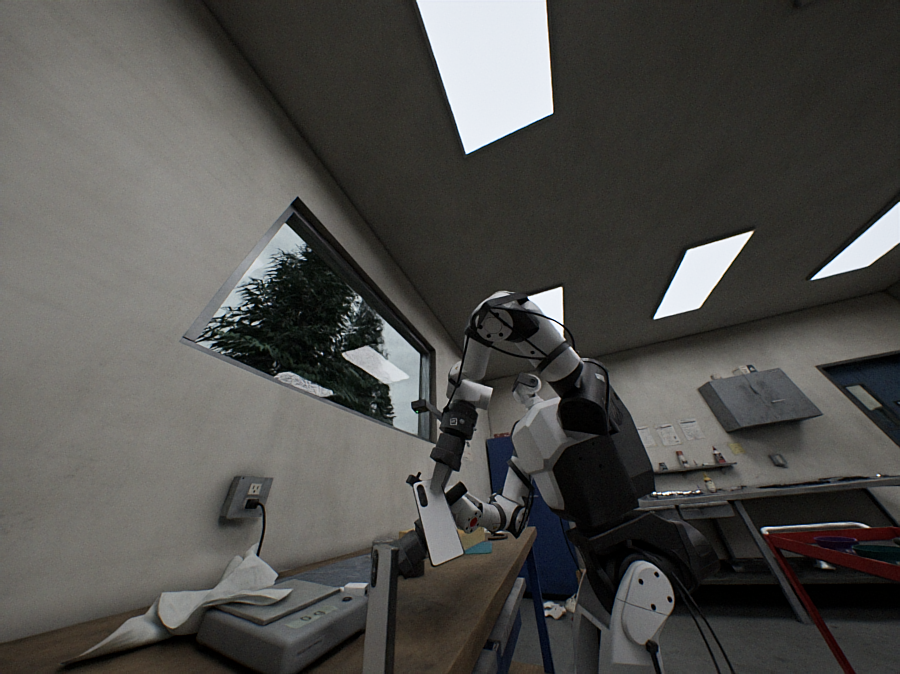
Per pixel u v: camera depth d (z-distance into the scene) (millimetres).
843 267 2245
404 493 1371
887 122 1255
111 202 531
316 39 1009
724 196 1677
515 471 787
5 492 326
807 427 2359
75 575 362
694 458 2659
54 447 382
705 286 2463
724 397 2611
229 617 318
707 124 1309
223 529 581
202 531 542
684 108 1249
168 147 674
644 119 1300
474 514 559
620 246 2069
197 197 729
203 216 736
